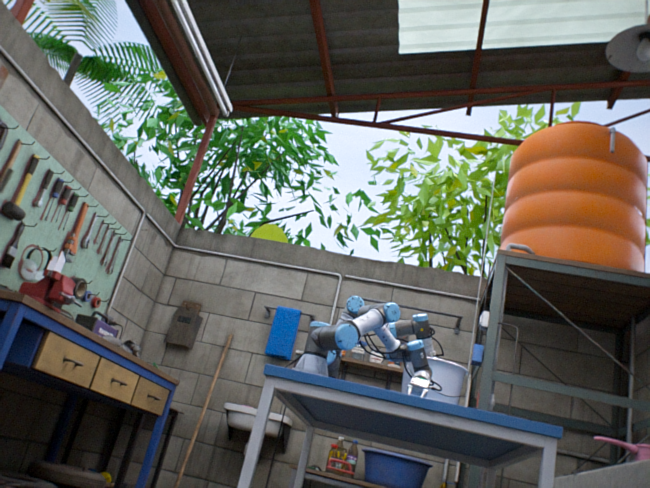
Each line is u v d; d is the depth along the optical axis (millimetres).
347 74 5014
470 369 4047
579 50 4699
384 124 4944
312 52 4801
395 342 2465
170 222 4561
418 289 4293
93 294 3537
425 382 2273
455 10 4331
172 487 3992
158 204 4334
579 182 3507
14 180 2842
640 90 5118
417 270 4364
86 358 2612
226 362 4277
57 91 3092
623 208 3461
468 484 2913
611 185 3491
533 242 3489
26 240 2988
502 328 4063
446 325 4184
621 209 3454
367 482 3545
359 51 4759
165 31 4564
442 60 4842
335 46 4747
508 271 3540
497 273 3304
